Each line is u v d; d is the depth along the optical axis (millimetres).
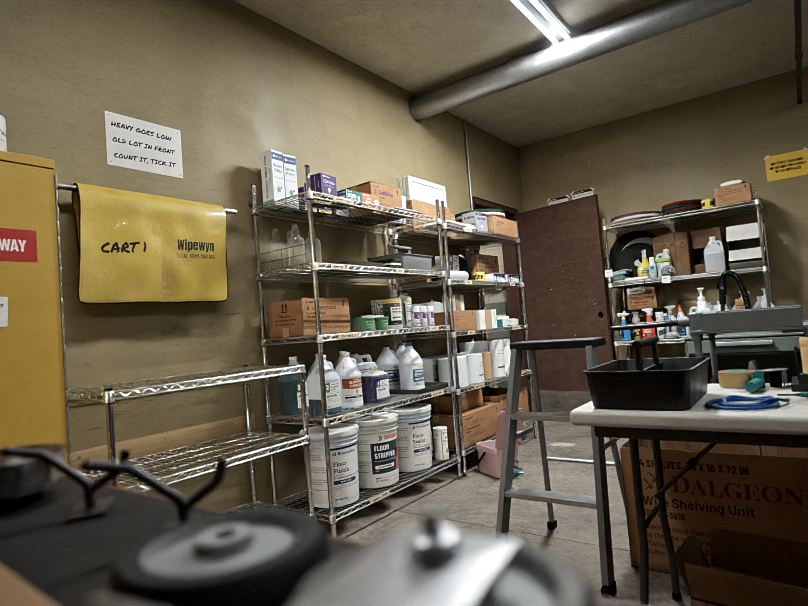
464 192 4923
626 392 1505
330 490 2598
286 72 3279
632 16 3315
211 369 2684
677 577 1875
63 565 338
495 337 6179
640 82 4521
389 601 143
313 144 3409
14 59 2116
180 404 2536
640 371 1471
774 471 1861
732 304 4793
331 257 3446
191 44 2764
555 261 5417
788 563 1552
